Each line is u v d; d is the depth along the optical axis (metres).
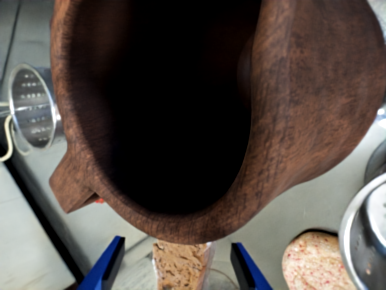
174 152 0.171
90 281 0.085
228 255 0.320
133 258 0.421
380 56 0.129
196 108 0.218
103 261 0.098
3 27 0.448
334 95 0.097
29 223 0.520
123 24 0.136
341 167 0.233
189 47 0.200
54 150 0.476
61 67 0.124
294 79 0.068
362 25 0.115
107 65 0.143
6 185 0.539
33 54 0.447
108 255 0.102
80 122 0.133
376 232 0.228
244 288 0.096
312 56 0.077
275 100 0.068
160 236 0.110
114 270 0.099
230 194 0.085
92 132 0.137
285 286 0.288
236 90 0.251
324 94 0.090
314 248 0.245
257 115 0.072
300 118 0.075
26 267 0.474
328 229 0.250
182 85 0.206
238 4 0.196
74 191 0.144
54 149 0.475
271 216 0.279
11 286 0.446
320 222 0.253
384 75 0.137
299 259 0.257
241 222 0.086
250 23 0.222
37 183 0.539
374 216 0.226
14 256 0.474
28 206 0.538
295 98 0.070
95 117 0.140
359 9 0.118
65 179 0.146
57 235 0.543
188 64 0.208
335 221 0.245
